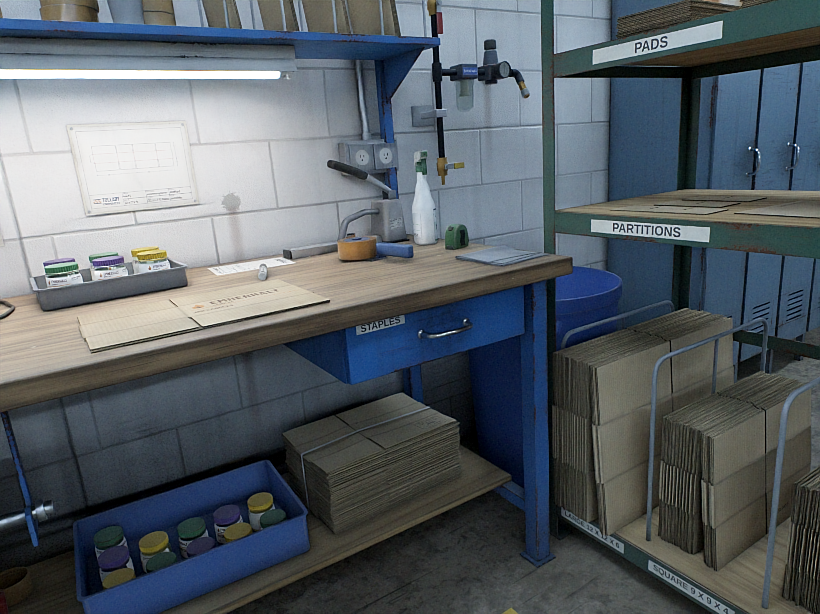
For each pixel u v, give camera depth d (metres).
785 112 2.415
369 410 1.841
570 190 2.490
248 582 1.390
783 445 1.187
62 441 1.603
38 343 1.027
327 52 1.634
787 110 2.420
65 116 1.471
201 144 1.657
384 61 1.841
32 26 1.149
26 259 1.485
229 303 1.190
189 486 1.626
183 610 1.318
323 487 1.542
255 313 1.095
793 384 1.594
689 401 1.707
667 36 1.168
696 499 1.429
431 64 2.012
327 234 1.918
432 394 2.284
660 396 1.629
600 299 1.820
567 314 1.803
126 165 1.560
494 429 2.032
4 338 1.077
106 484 1.686
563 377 1.581
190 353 0.977
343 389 2.060
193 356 0.981
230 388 1.835
